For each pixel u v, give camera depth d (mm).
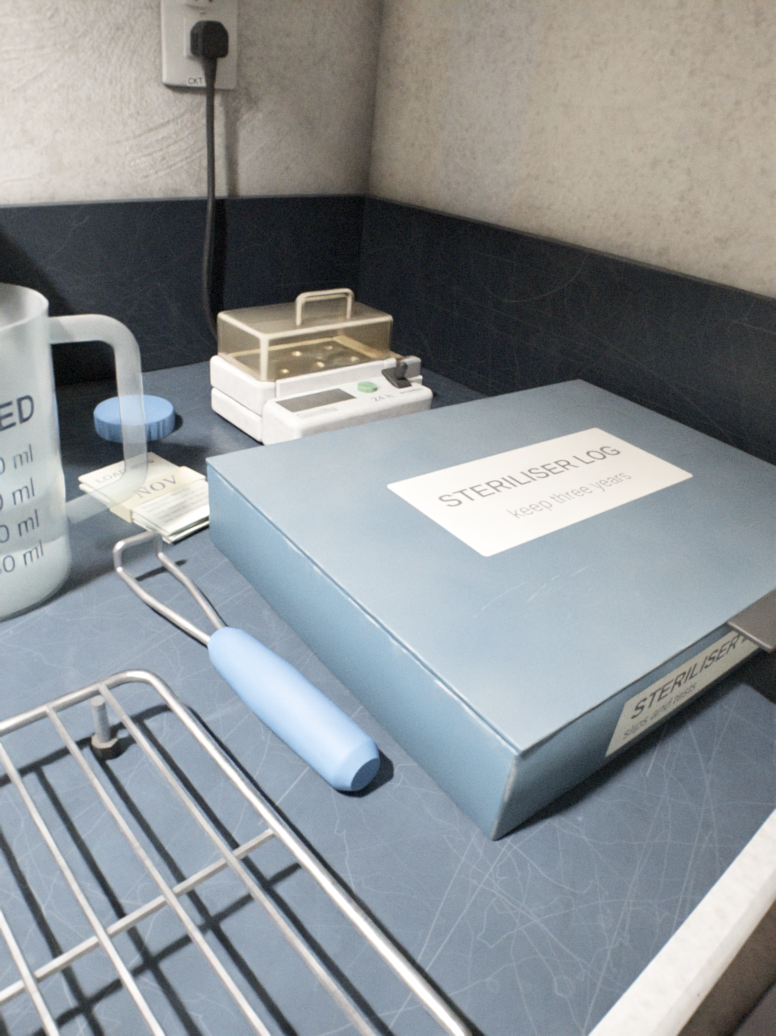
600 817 290
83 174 574
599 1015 221
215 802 280
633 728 312
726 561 366
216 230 655
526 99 593
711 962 240
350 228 753
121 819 236
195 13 567
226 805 279
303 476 404
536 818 287
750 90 462
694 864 273
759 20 445
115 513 454
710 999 709
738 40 458
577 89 556
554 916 251
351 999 220
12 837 256
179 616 353
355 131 725
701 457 480
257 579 394
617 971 234
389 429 470
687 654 312
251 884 221
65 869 218
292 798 285
